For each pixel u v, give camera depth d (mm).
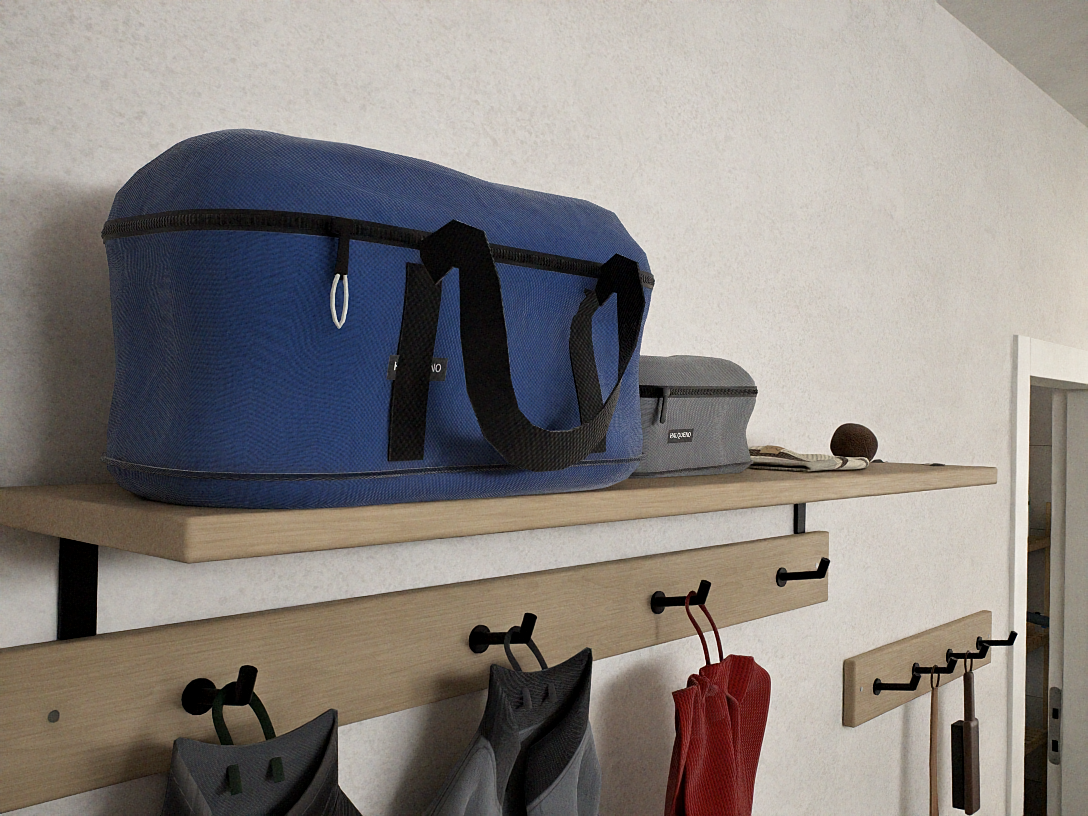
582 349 685
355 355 534
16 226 657
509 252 608
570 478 677
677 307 1211
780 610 1361
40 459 669
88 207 691
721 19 1278
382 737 884
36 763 650
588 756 952
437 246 551
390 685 865
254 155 522
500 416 558
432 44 920
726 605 1261
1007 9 1822
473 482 613
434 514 592
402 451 564
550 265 637
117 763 689
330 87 838
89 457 693
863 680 1553
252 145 530
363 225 527
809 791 1469
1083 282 2510
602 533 1109
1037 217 2234
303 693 800
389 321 543
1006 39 1963
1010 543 2114
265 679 774
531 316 639
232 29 771
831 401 1510
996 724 2063
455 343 588
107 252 572
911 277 1725
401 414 561
